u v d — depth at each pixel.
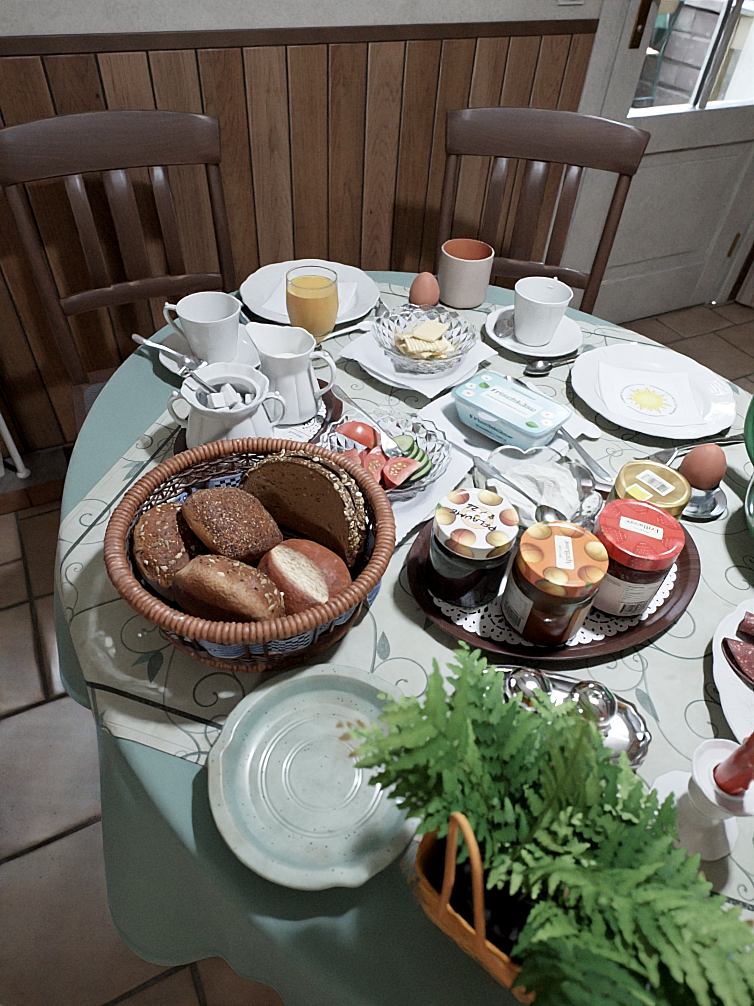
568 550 0.533
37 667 1.365
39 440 1.718
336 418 0.772
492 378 0.785
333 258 1.761
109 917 1.053
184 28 1.285
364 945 0.411
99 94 1.288
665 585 0.626
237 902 0.428
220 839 0.451
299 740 0.495
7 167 1.077
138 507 0.564
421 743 0.305
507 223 1.950
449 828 0.293
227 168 1.487
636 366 0.901
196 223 1.536
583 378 0.856
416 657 0.561
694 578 0.622
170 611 0.476
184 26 1.283
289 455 0.608
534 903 0.347
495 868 0.350
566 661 0.566
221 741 0.472
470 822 0.334
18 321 1.499
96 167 1.152
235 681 0.536
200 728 0.506
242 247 1.625
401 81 1.537
